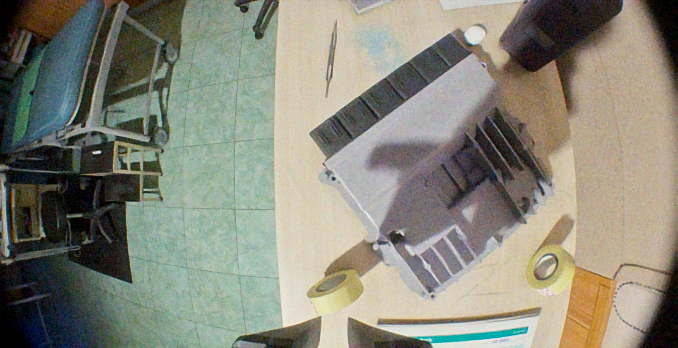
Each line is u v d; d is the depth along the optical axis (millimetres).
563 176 220
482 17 248
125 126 1488
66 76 663
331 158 215
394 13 263
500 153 220
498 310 219
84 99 1626
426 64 212
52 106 682
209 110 1379
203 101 1392
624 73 152
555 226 217
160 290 1340
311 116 265
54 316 1574
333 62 267
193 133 1383
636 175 150
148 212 1393
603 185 204
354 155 214
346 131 219
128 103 1503
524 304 214
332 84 265
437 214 206
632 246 148
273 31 1367
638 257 136
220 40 1418
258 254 1265
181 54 1459
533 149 228
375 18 265
